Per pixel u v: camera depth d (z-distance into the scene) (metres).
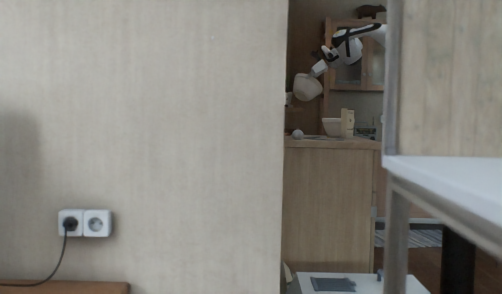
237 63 1.557
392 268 1.168
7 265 1.595
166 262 1.595
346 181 2.514
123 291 1.533
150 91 1.562
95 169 1.577
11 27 1.551
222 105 1.565
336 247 2.534
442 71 1.186
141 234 1.589
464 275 2.630
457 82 1.186
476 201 0.648
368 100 5.349
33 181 1.579
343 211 2.523
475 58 1.182
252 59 1.556
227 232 1.589
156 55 1.556
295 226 2.528
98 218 1.559
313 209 2.523
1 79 1.560
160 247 1.592
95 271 1.596
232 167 1.576
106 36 1.552
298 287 2.034
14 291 1.488
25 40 1.553
